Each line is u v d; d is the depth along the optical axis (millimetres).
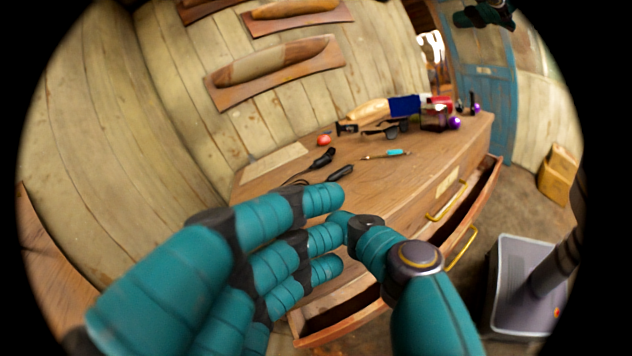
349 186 328
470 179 472
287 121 785
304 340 248
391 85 843
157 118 457
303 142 730
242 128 730
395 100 529
